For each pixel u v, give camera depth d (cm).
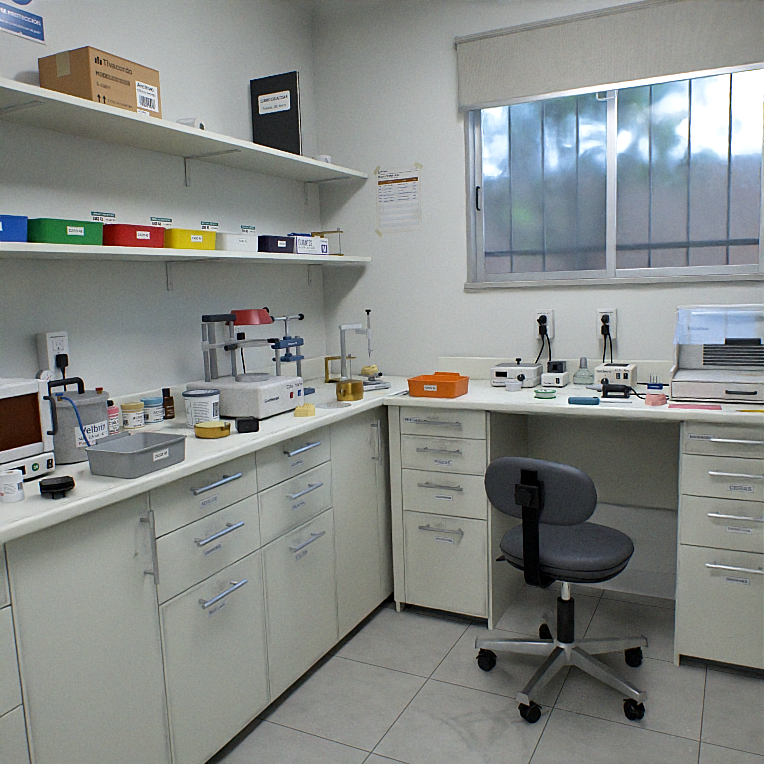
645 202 267.5
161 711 164.9
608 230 272.0
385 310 314.4
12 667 129.8
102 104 178.2
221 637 184.0
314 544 224.0
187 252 207.8
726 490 211.0
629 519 277.8
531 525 194.1
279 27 290.5
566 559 198.0
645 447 269.2
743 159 250.7
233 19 264.2
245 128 272.8
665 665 226.6
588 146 271.9
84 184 206.4
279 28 290.5
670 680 218.0
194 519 173.5
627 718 199.9
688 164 259.0
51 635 137.3
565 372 268.9
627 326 268.6
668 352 263.1
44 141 193.9
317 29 311.3
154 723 162.9
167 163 236.2
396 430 259.4
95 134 203.6
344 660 237.3
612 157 267.8
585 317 275.3
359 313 320.6
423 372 310.0
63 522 139.2
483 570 250.9
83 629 144.2
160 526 163.2
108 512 149.3
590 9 259.4
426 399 248.7
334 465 233.8
